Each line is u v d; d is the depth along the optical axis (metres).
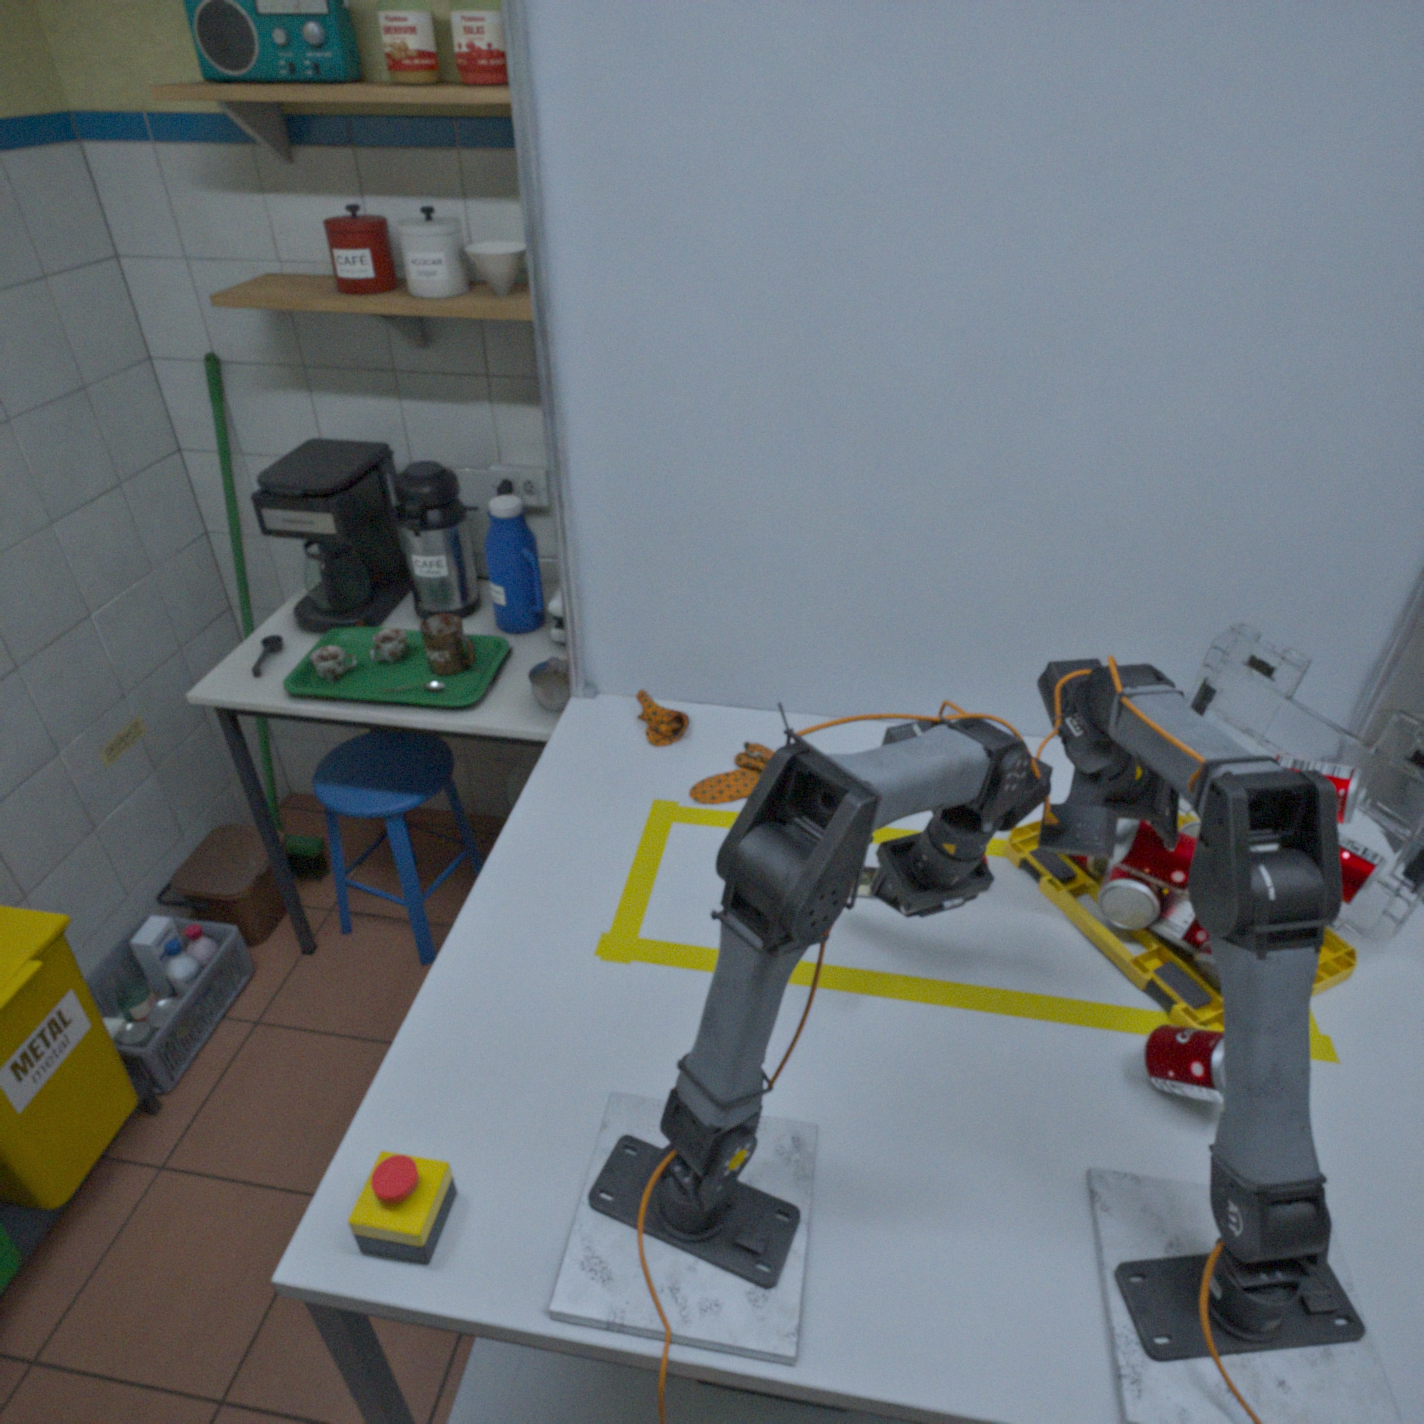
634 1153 0.946
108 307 1.949
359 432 2.090
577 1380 1.369
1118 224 1.112
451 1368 1.583
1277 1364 0.797
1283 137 1.041
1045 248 1.138
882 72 1.069
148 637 2.148
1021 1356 0.815
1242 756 0.785
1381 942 1.181
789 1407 1.342
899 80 1.070
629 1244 0.875
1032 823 1.324
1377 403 1.172
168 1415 1.530
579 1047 1.060
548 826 1.351
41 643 1.867
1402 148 1.029
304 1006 2.165
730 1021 0.767
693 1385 1.364
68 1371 1.581
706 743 1.506
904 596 1.423
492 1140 0.972
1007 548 1.355
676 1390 1.359
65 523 1.896
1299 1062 0.749
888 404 1.271
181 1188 1.827
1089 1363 0.810
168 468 2.159
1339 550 1.278
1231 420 1.210
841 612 1.456
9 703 1.810
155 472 2.121
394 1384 1.056
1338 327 1.133
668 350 1.280
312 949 2.282
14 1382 1.567
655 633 1.533
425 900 2.208
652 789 1.416
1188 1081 0.960
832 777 0.713
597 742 1.508
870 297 1.201
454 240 1.716
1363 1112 0.997
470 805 2.672
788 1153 0.946
